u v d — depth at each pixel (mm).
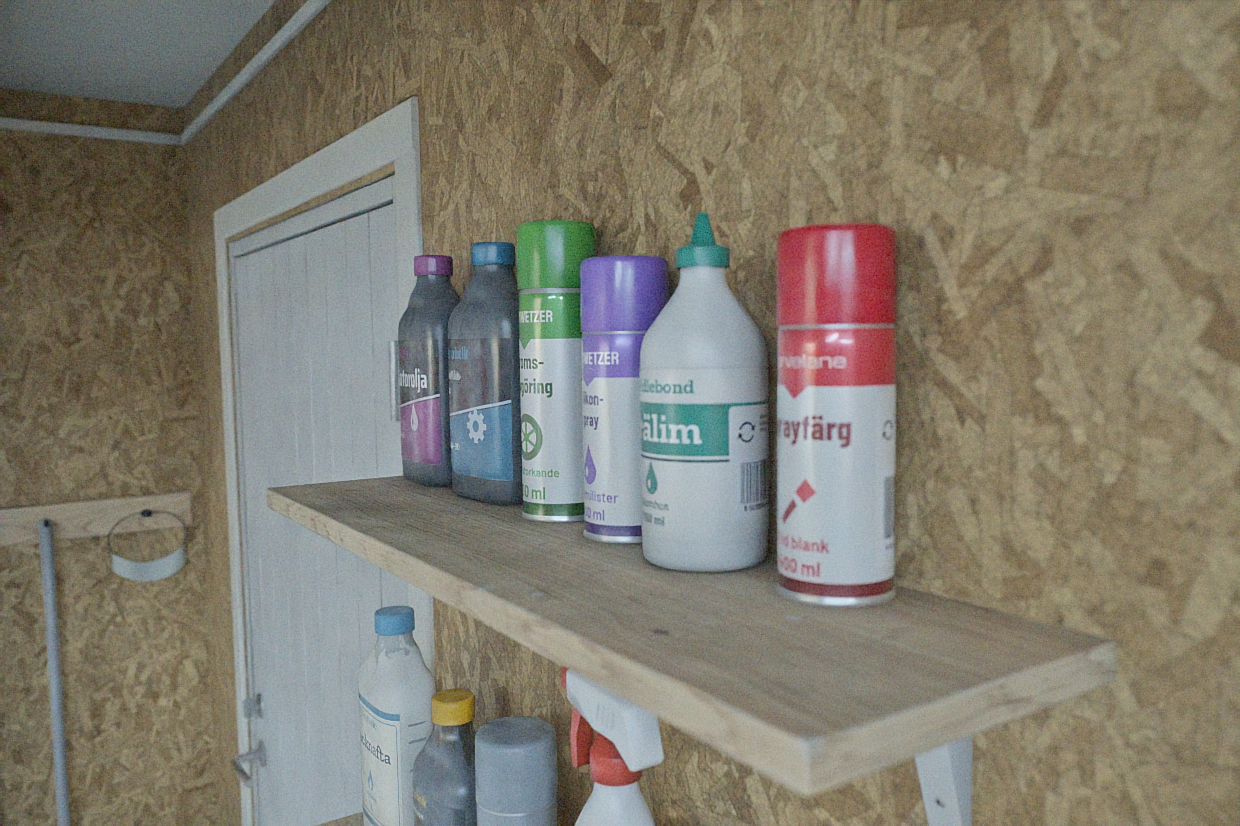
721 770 699
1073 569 463
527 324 756
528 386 760
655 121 722
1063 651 432
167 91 2098
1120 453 441
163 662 2290
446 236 1049
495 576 585
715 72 662
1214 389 406
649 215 735
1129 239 432
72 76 1973
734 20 643
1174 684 426
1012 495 489
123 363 2207
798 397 510
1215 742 413
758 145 630
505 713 992
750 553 590
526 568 605
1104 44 437
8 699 2119
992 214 489
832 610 502
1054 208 461
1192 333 412
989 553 502
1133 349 433
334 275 1405
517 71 896
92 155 2150
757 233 636
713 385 572
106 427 2195
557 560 626
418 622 1159
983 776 512
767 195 626
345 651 1460
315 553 1565
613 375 668
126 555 2233
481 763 733
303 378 1568
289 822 1807
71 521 2153
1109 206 439
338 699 1503
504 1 910
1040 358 472
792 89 602
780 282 520
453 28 1006
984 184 492
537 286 747
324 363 1468
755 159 633
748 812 676
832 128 576
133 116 2190
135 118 2193
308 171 1427
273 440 1751
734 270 657
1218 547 408
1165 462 424
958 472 515
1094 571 454
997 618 483
